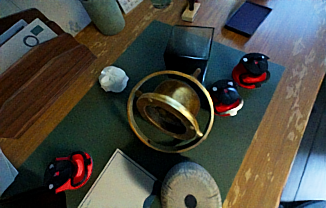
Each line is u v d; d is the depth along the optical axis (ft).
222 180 0.689
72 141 0.891
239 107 0.767
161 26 1.203
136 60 1.086
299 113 0.765
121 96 0.974
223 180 0.689
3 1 0.945
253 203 0.640
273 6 1.112
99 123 0.915
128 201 0.708
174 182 0.512
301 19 1.020
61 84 1.021
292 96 0.807
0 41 0.880
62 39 0.978
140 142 0.825
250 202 0.643
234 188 0.672
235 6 1.176
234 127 0.781
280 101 0.805
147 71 1.027
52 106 1.033
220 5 1.209
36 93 0.910
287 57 0.912
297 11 1.056
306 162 2.630
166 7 1.306
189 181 0.507
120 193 0.727
